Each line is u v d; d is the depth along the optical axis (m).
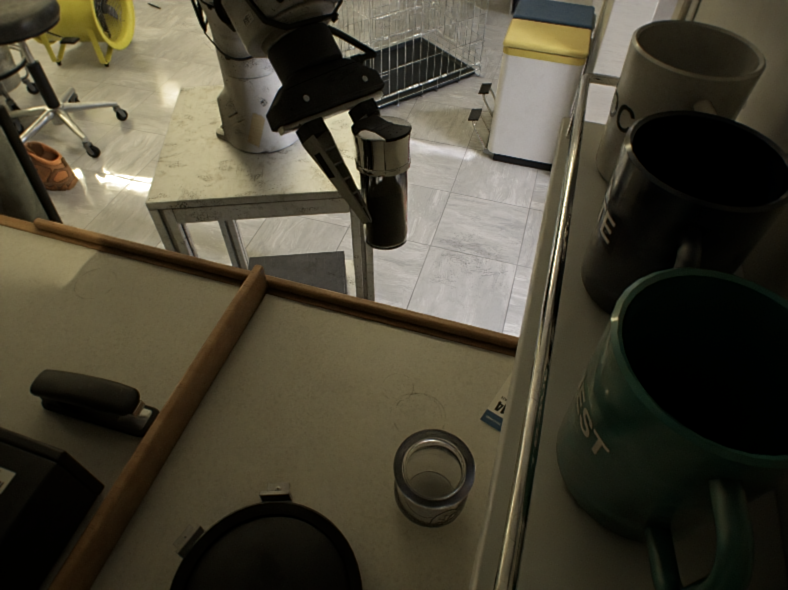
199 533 0.533
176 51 2.769
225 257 1.812
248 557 0.514
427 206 1.989
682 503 0.184
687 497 0.180
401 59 2.702
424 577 0.518
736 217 0.227
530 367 0.283
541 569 0.219
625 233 0.265
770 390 0.205
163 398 0.642
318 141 0.481
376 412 0.633
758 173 0.266
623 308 0.189
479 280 1.755
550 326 0.246
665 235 0.247
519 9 1.959
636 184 0.246
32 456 0.491
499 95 1.953
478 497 0.569
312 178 0.950
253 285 0.701
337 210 0.965
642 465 0.181
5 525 0.451
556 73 1.825
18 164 0.907
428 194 2.034
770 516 0.233
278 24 0.428
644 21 1.567
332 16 0.457
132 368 0.668
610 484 0.204
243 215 0.951
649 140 0.281
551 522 0.232
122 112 2.309
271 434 0.614
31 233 0.824
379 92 0.510
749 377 0.214
